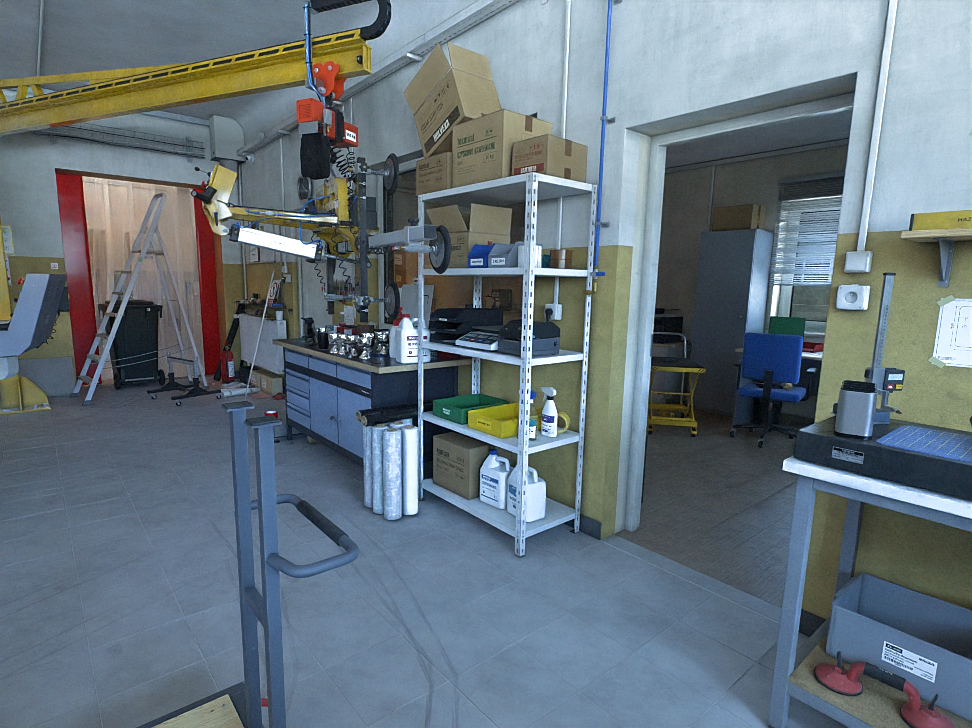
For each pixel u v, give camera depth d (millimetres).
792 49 1946
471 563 2571
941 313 1692
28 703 1681
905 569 1823
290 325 5965
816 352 4986
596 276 2625
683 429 5067
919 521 1782
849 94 1999
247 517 1274
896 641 1533
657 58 2349
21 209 5633
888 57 1727
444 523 2993
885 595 1795
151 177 6323
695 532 2940
